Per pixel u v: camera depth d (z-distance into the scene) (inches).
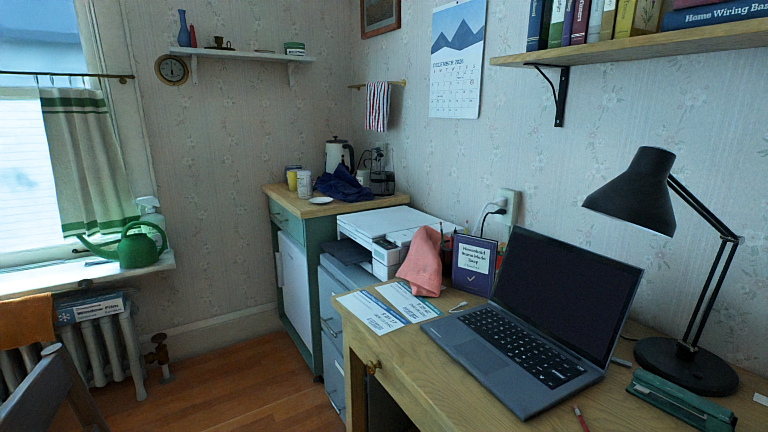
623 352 31.65
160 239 66.13
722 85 29.18
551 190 43.45
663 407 25.44
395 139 70.21
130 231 68.29
